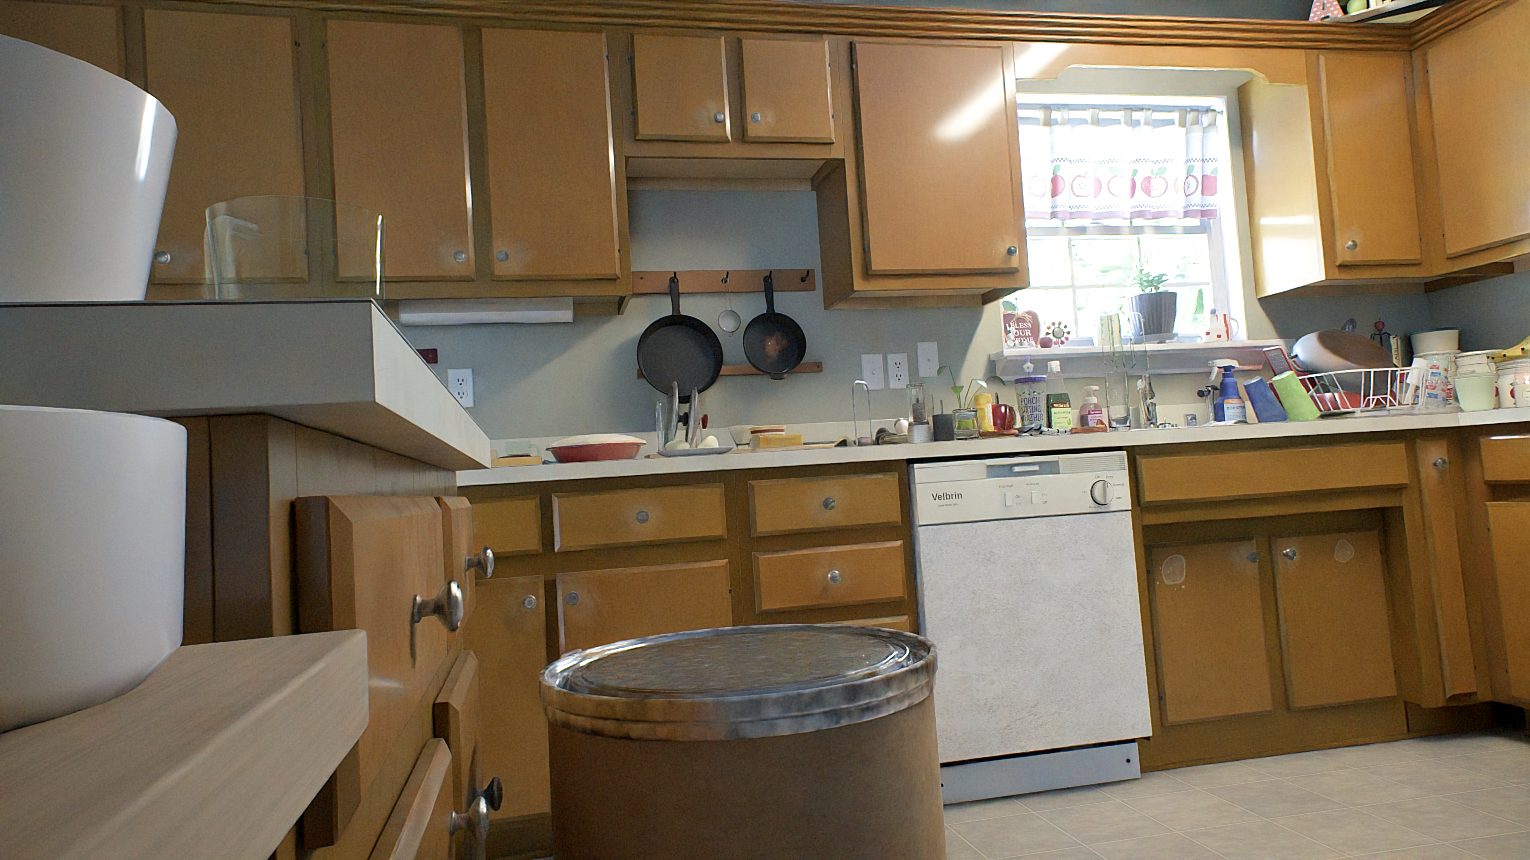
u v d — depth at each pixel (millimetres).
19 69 389
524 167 2599
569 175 2624
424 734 762
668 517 2302
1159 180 3420
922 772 938
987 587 2457
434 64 2569
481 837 727
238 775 183
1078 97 3372
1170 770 2642
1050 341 3171
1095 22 2988
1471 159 3074
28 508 192
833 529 2394
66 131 404
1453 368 3368
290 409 358
